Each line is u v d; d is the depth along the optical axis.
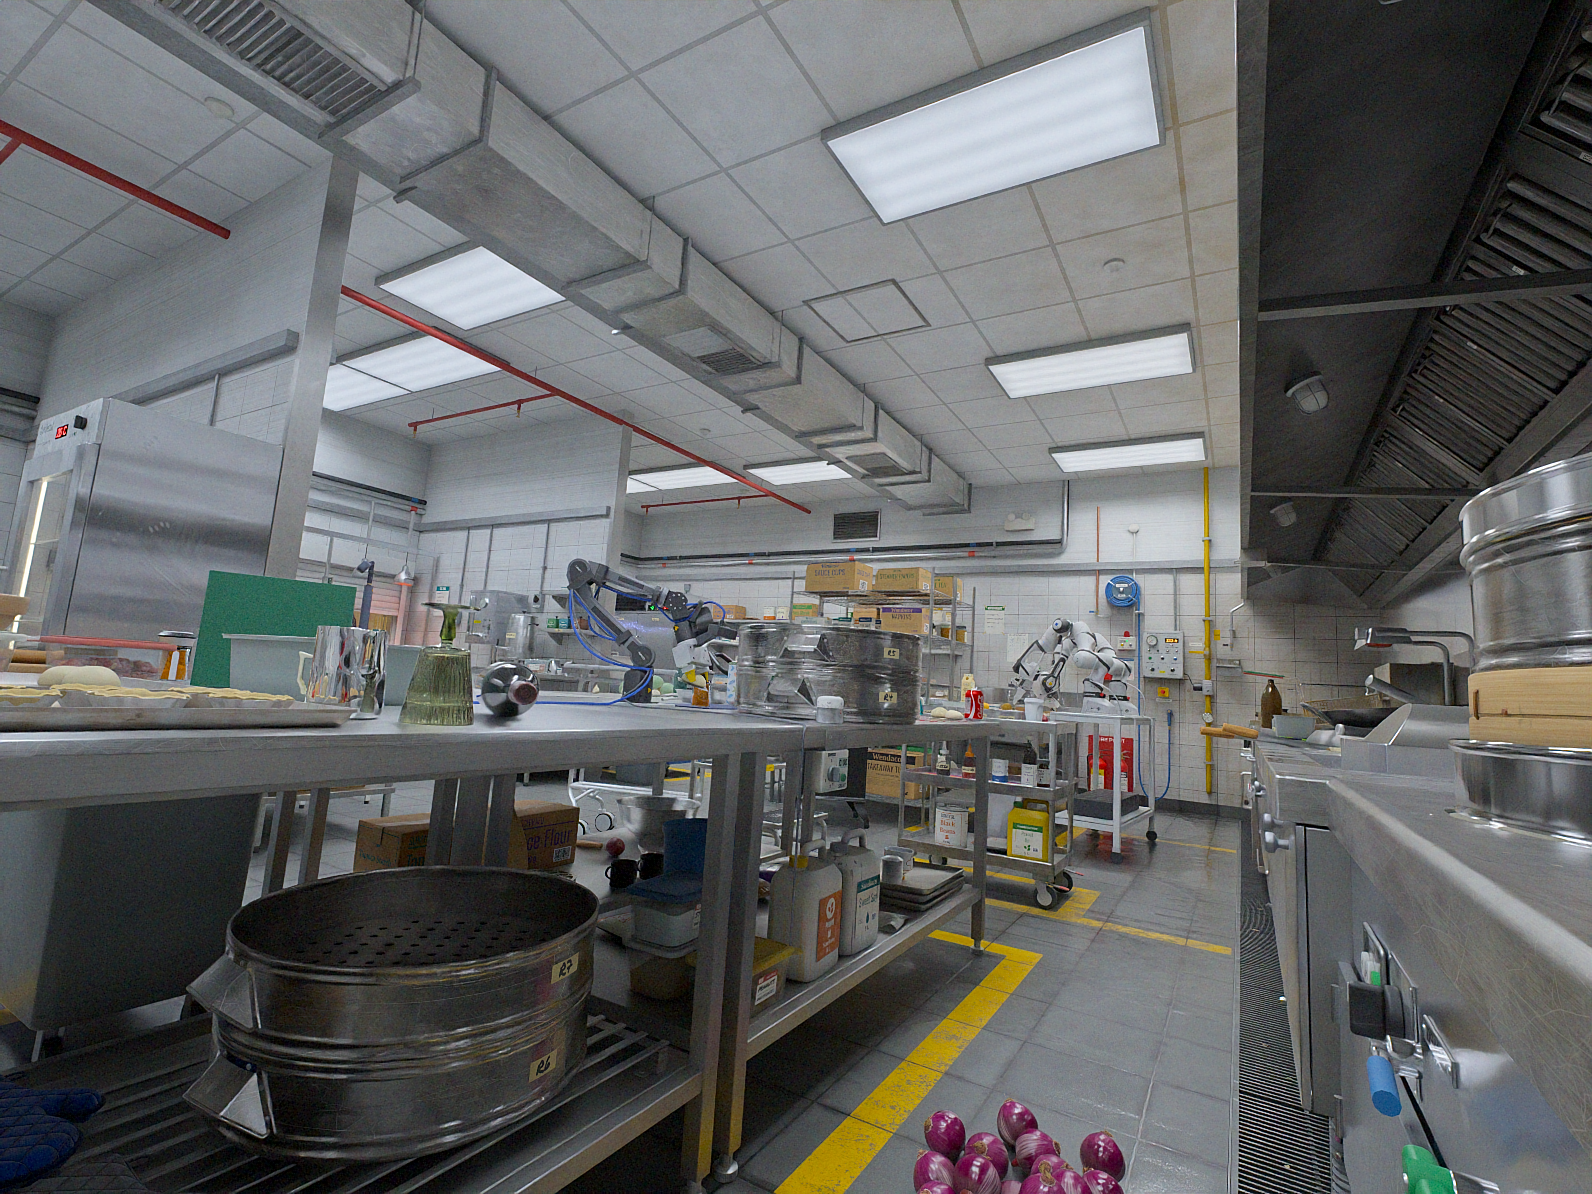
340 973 0.922
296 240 3.545
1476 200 1.988
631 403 6.382
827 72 2.830
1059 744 7.421
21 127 3.435
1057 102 2.832
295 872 3.026
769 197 3.575
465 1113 0.958
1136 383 5.335
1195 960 2.683
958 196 3.398
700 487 8.984
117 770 0.589
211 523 3.045
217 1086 0.916
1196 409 5.719
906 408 6.085
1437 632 3.271
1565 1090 0.260
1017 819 3.327
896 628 5.470
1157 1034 2.045
